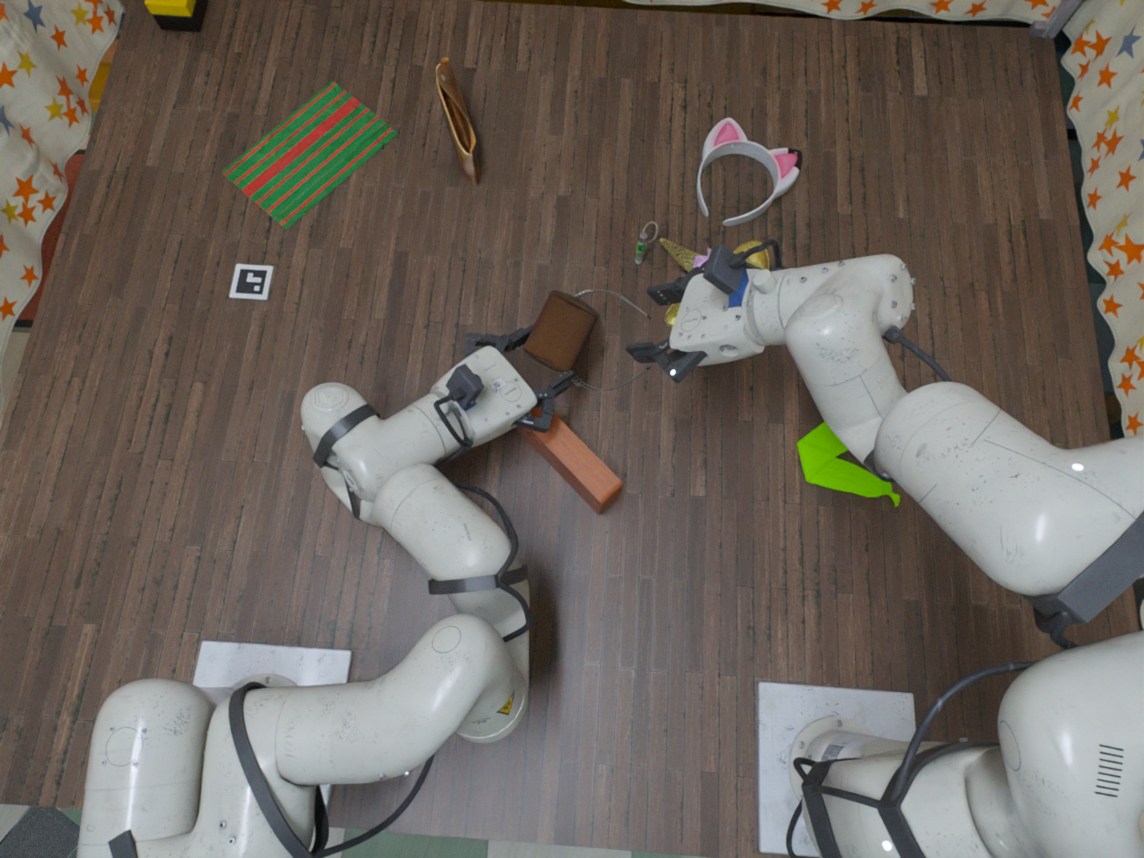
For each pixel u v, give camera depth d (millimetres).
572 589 1028
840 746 856
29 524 1057
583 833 940
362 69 1286
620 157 1233
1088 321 1144
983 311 1149
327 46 1301
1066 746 410
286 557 1042
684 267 1164
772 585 1029
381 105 1264
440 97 1182
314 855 655
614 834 939
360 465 834
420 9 1324
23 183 1133
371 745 641
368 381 1118
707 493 1067
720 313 811
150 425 1099
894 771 580
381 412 1104
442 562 747
